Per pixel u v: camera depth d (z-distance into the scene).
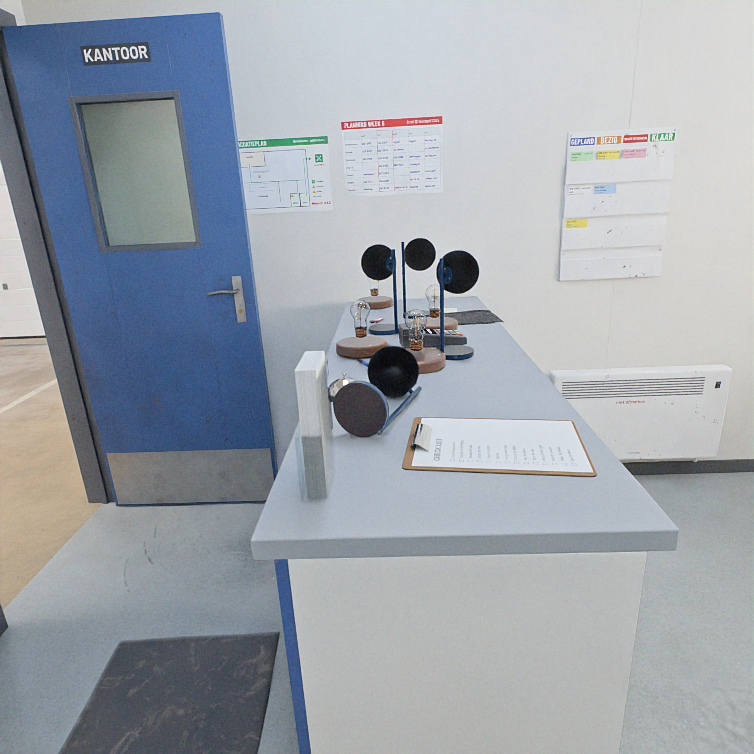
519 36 2.099
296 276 2.434
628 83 2.141
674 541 0.727
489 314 2.032
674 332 2.468
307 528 0.766
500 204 2.306
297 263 2.415
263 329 2.521
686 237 2.329
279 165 2.278
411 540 0.739
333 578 0.764
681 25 2.071
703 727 1.439
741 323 2.445
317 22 2.103
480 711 0.840
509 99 2.172
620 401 2.467
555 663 0.803
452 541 0.738
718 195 2.269
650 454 2.550
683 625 1.773
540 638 0.789
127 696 1.613
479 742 0.862
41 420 3.829
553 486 0.841
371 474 0.906
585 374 2.432
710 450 2.534
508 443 0.982
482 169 2.262
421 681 0.823
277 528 0.769
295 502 0.834
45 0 2.106
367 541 0.742
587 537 0.729
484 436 1.015
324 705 0.845
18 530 2.503
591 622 0.776
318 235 2.372
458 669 0.813
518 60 2.126
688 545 2.162
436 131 2.217
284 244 2.389
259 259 2.414
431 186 2.288
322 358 0.838
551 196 2.290
